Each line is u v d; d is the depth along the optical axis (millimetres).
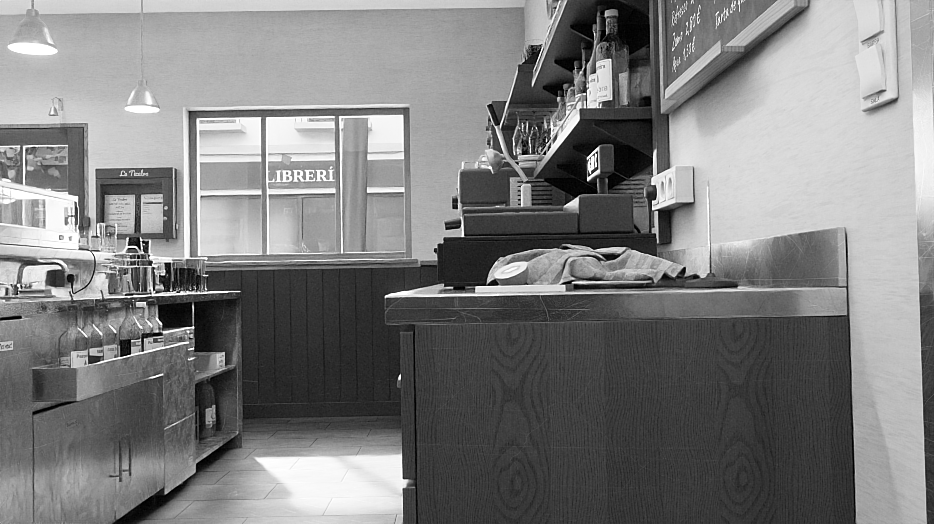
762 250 1476
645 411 1177
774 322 1183
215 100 6273
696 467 1176
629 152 2592
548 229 1754
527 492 1172
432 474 1171
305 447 5072
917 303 1012
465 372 1176
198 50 6282
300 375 6212
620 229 1756
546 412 1175
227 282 6225
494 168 3270
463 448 1173
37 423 2618
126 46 6277
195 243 6377
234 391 5083
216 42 6285
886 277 1084
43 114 6255
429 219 6267
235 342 5091
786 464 1177
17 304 2511
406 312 1177
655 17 2163
